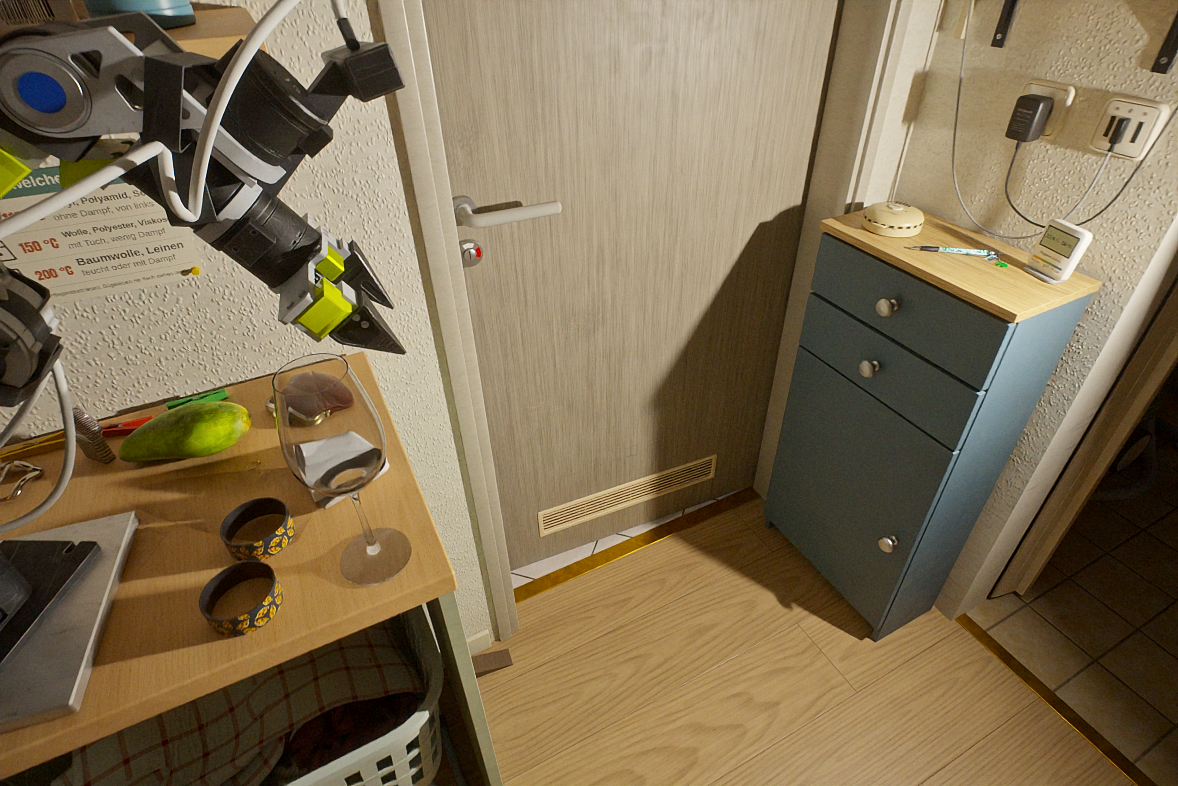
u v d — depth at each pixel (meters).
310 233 0.455
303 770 0.908
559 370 1.351
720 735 1.326
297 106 0.390
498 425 1.368
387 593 0.598
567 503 1.596
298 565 0.626
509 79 0.989
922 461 1.180
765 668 1.440
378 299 0.549
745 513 1.809
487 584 1.385
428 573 0.616
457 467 1.164
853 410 1.303
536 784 1.259
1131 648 1.457
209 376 0.867
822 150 1.279
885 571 1.357
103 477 0.732
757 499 1.851
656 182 1.194
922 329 1.096
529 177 1.090
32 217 0.313
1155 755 1.274
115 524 0.655
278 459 0.750
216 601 0.593
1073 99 0.982
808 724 1.339
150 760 0.852
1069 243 0.978
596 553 1.704
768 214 1.343
